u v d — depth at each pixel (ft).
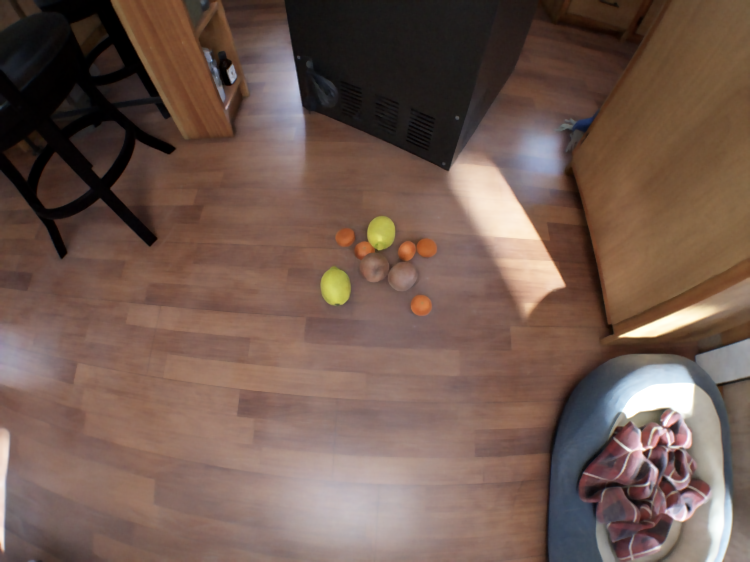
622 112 2.308
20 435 2.370
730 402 2.171
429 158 3.462
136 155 3.630
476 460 2.430
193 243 3.157
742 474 1.816
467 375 2.692
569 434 2.192
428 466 2.423
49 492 2.192
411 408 2.599
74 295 2.946
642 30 4.394
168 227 3.231
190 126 3.493
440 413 2.580
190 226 3.231
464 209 3.289
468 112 2.779
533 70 4.229
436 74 2.566
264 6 4.931
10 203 3.443
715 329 2.254
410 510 2.294
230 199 3.345
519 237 3.174
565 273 3.030
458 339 2.807
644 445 2.071
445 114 2.870
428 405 2.606
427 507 2.300
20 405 2.485
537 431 2.498
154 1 2.113
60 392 2.568
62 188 3.487
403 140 3.451
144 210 3.317
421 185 3.395
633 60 2.104
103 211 3.329
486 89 3.007
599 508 1.820
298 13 2.691
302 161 3.518
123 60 4.000
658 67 1.808
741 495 1.748
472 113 2.983
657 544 1.701
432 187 3.386
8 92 1.400
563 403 2.577
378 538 2.211
